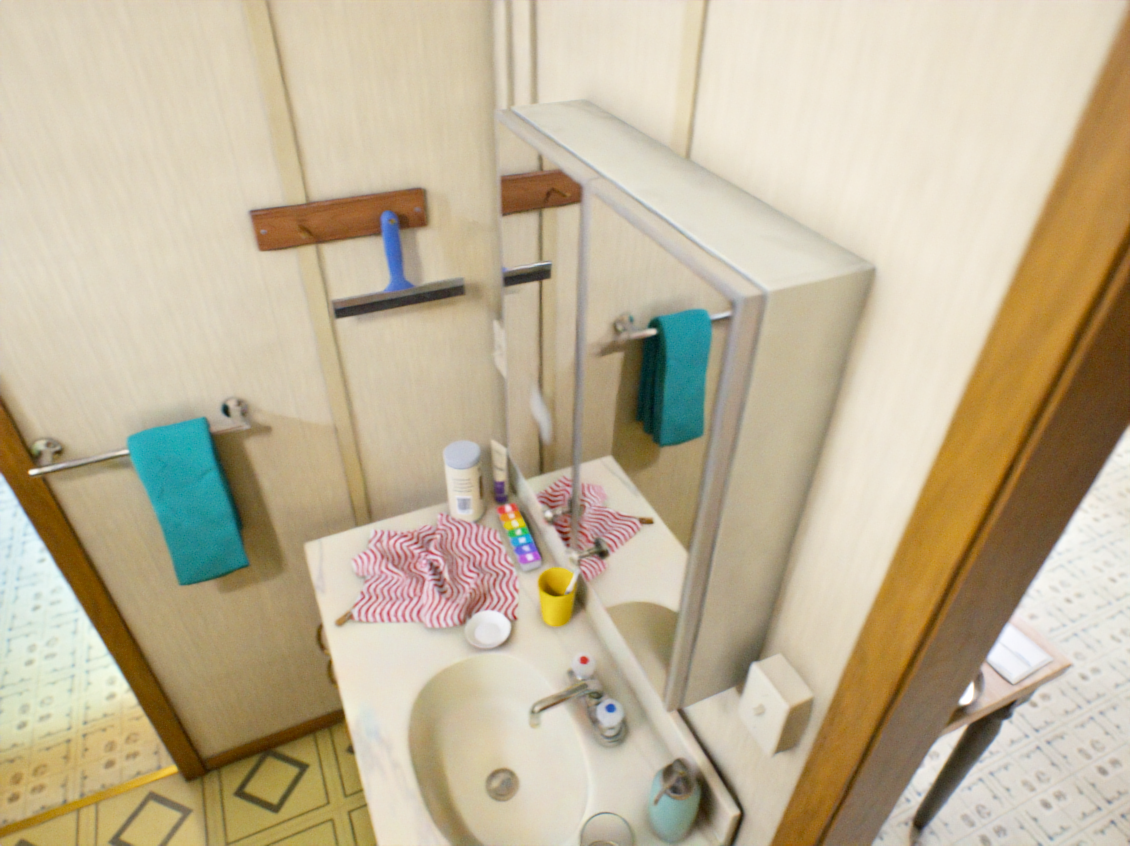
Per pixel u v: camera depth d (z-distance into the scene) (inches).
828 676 32.90
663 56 32.72
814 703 34.45
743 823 44.65
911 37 21.38
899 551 26.28
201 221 49.01
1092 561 107.58
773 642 36.41
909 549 25.81
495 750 55.26
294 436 61.40
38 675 89.66
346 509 68.15
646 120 35.25
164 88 43.99
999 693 56.60
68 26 40.56
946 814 78.85
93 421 53.65
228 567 59.88
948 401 23.34
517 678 56.61
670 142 33.87
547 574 57.35
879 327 25.18
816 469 30.11
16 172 43.32
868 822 38.00
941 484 23.81
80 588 60.62
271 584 69.55
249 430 59.34
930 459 24.58
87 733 84.01
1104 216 17.41
